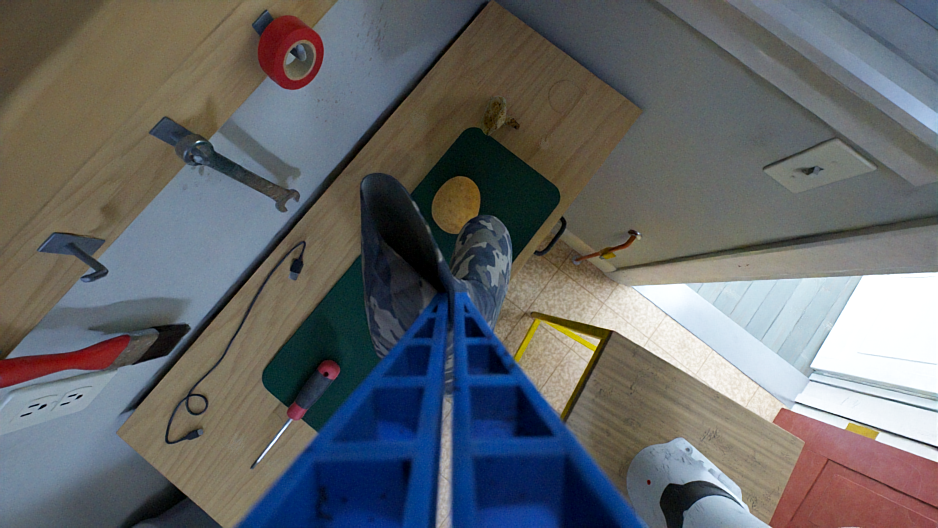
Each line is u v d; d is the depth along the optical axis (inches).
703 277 37.78
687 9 16.89
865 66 13.64
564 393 55.98
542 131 23.35
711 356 57.16
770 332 57.82
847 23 13.77
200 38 3.38
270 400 21.11
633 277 50.90
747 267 30.83
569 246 58.58
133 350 16.07
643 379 26.45
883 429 44.63
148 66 3.18
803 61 15.55
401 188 5.88
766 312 58.15
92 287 14.00
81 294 13.80
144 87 3.26
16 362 11.65
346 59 17.49
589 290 57.86
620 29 20.78
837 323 57.27
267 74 12.81
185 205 15.16
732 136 21.77
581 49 23.89
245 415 20.98
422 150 23.02
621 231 42.69
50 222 10.56
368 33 17.58
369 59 18.95
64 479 20.93
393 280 5.16
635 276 50.02
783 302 58.40
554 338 56.88
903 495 38.46
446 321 3.68
